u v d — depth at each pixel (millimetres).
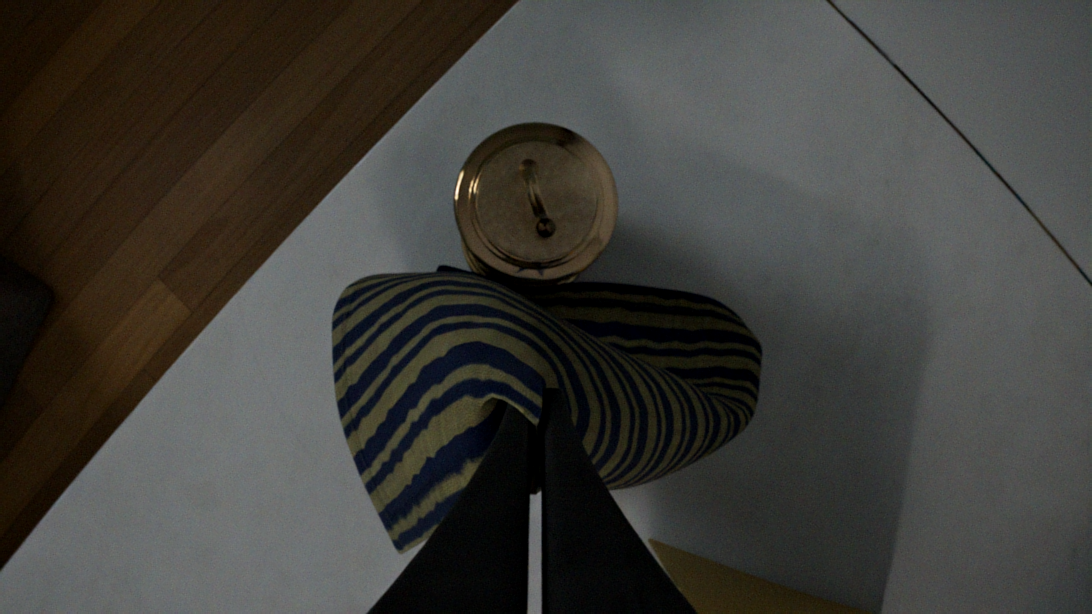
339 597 315
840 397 326
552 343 155
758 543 322
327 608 315
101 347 1062
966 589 325
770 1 330
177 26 1081
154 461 314
